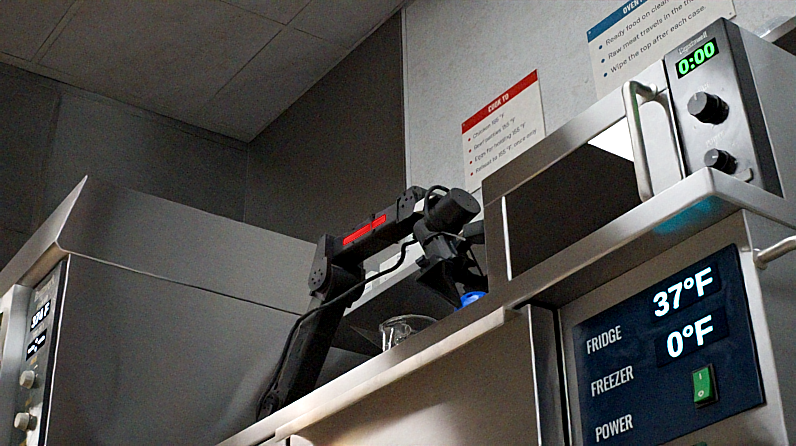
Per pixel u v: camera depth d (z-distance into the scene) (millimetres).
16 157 3718
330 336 2167
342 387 1770
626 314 1395
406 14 3646
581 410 1402
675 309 1327
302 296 2898
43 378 2416
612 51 2720
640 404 1324
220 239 2844
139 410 2488
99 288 2584
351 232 2160
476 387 1516
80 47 3827
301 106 4053
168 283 2696
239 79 3996
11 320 2646
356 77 3780
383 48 3693
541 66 2951
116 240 2673
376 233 2097
